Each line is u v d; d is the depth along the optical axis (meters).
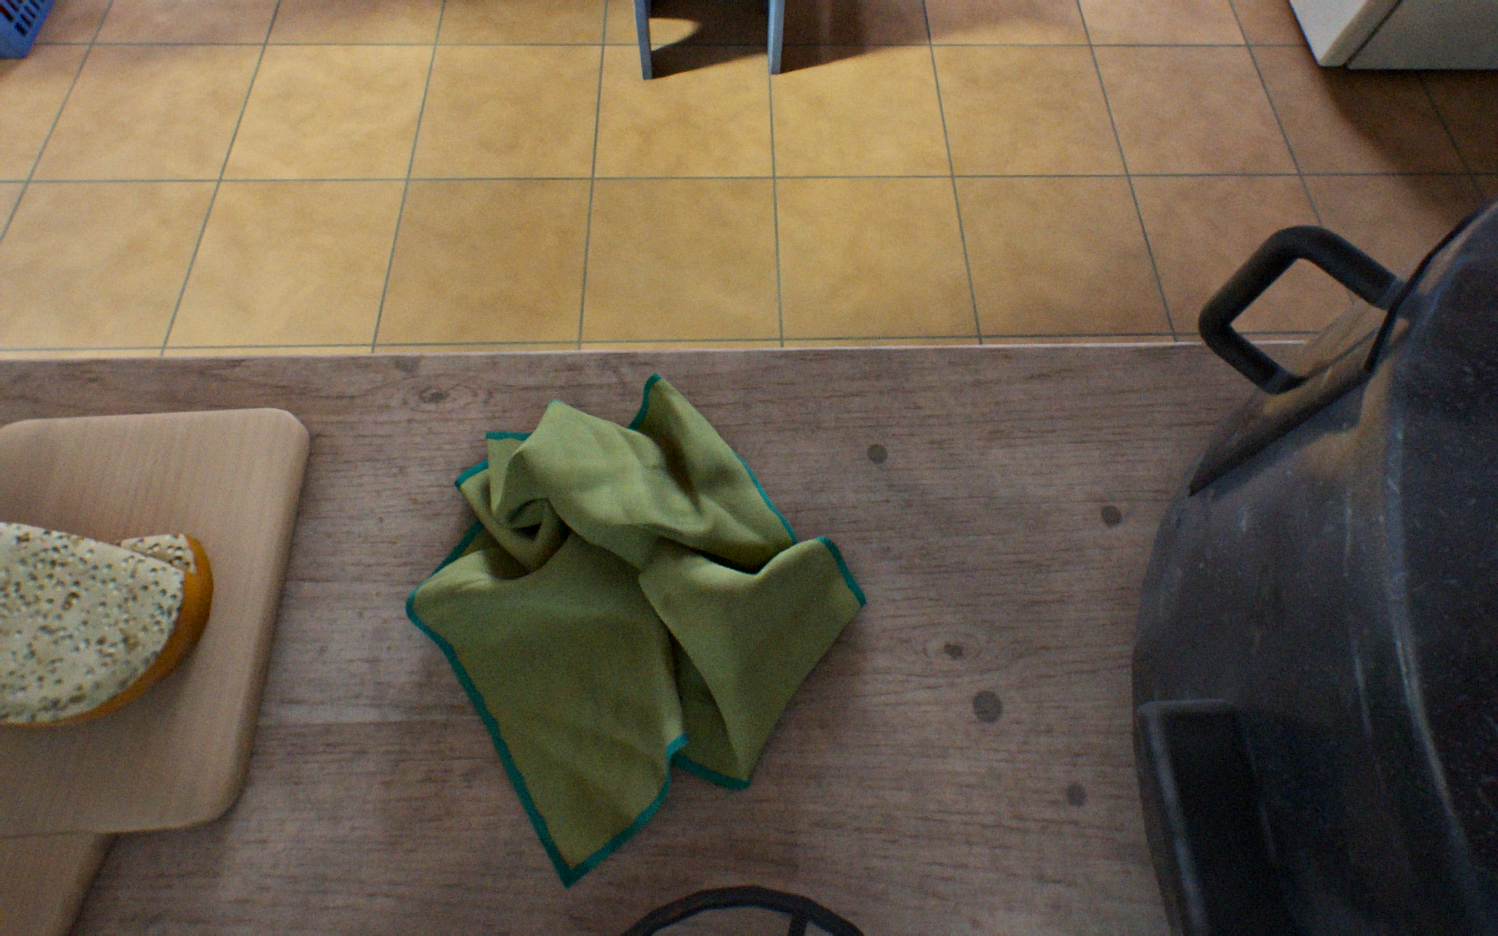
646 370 0.509
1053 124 1.731
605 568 0.438
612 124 1.694
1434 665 0.232
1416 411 0.269
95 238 1.533
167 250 1.526
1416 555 0.247
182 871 0.386
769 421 0.497
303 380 0.499
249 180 1.603
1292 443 0.333
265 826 0.395
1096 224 1.617
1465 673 0.229
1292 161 1.705
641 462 0.453
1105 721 0.427
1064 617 0.450
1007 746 0.420
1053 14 1.880
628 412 0.496
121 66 1.725
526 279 1.521
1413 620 0.239
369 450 0.481
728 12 1.851
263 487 0.452
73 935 0.373
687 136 1.686
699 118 1.709
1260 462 0.354
